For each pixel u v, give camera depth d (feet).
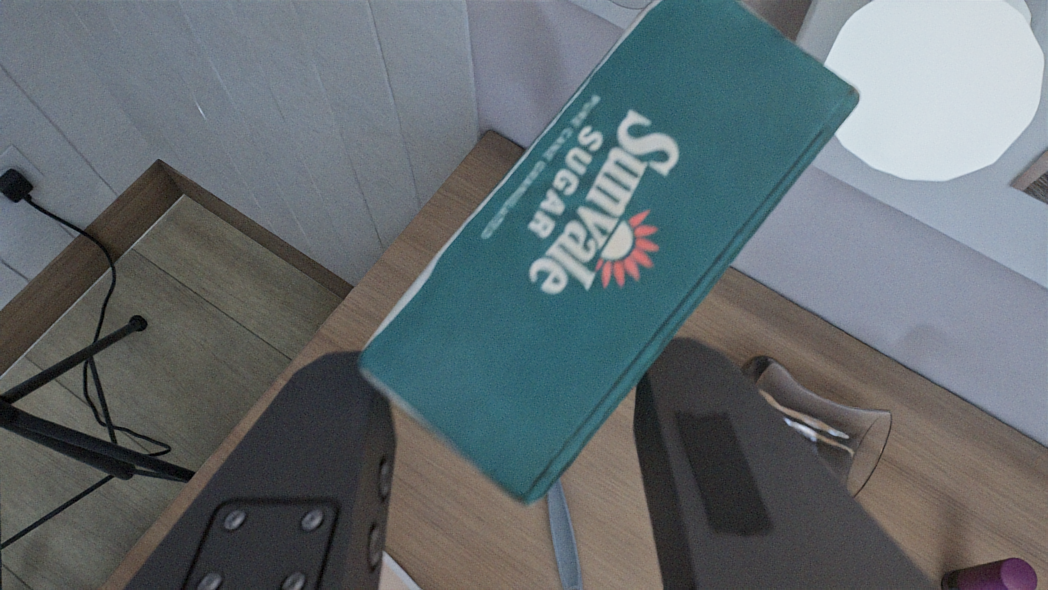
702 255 0.435
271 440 0.437
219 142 3.599
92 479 4.211
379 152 2.601
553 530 1.624
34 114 3.759
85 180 4.222
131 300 4.633
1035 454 1.713
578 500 1.666
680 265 0.434
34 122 3.782
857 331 1.821
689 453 0.424
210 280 4.689
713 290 1.866
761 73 0.444
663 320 0.433
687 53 0.445
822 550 0.379
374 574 0.443
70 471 4.228
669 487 0.421
